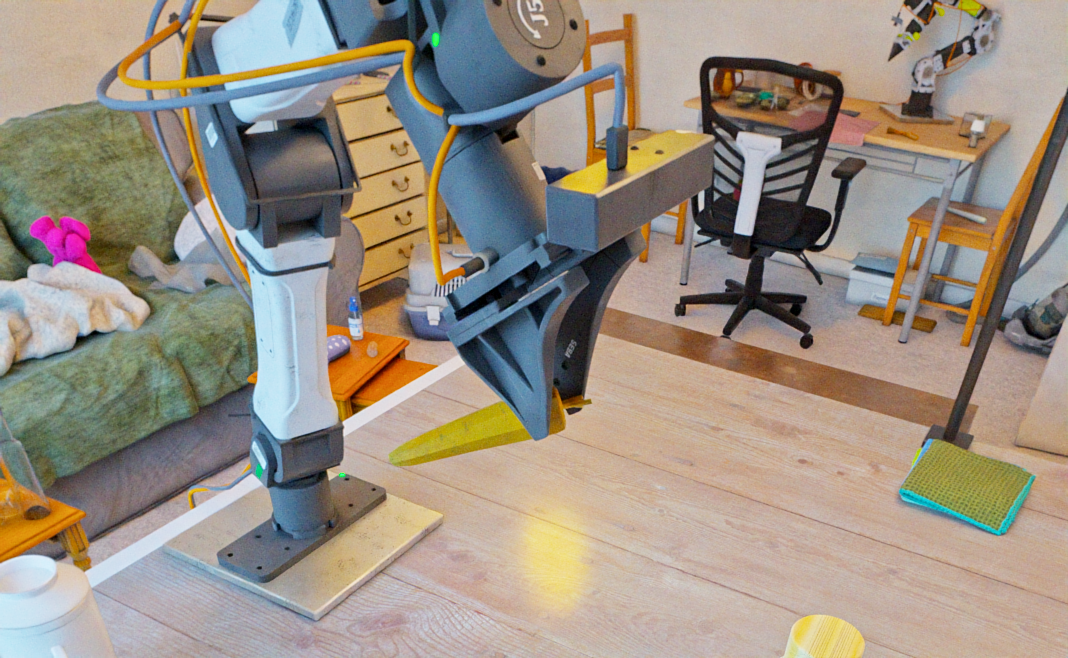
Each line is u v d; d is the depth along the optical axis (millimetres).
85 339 2281
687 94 4292
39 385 2110
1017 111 3691
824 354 3679
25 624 660
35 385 2105
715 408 1276
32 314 2205
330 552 944
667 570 979
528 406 558
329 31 488
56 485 2267
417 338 3535
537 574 958
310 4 504
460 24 416
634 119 4372
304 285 728
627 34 4150
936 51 3580
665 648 882
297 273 716
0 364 2067
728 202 3365
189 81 460
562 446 1166
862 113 3694
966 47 3533
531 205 488
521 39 410
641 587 953
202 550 932
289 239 695
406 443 577
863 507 1103
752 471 1151
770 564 1000
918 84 3603
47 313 2224
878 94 3901
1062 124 967
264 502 1005
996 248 3566
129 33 2810
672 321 3837
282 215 672
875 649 902
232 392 2643
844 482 1145
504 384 556
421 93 463
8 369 2098
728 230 3410
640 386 1313
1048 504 1137
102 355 2233
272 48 565
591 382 1312
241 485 1054
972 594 983
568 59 424
